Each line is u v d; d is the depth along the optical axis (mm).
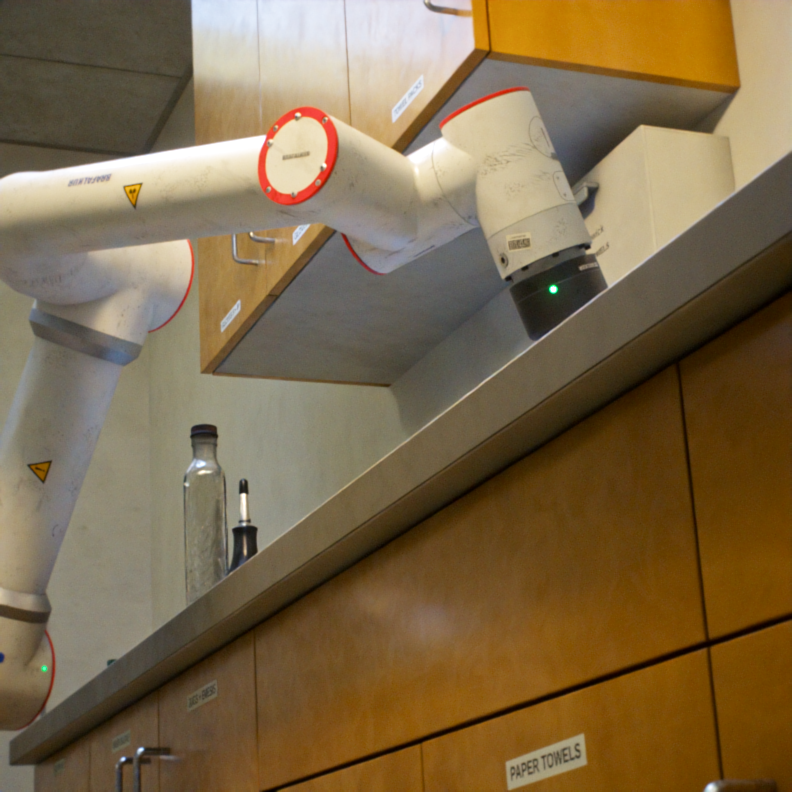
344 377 2903
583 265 1388
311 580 1408
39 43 4200
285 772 1470
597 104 2001
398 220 1418
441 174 1414
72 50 4241
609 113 2025
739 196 797
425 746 1190
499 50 1871
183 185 1443
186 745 1773
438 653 1179
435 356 2781
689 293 834
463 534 1152
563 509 1018
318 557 1328
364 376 2904
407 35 2052
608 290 910
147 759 1908
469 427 1068
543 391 975
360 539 1277
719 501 861
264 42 2613
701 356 885
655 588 914
